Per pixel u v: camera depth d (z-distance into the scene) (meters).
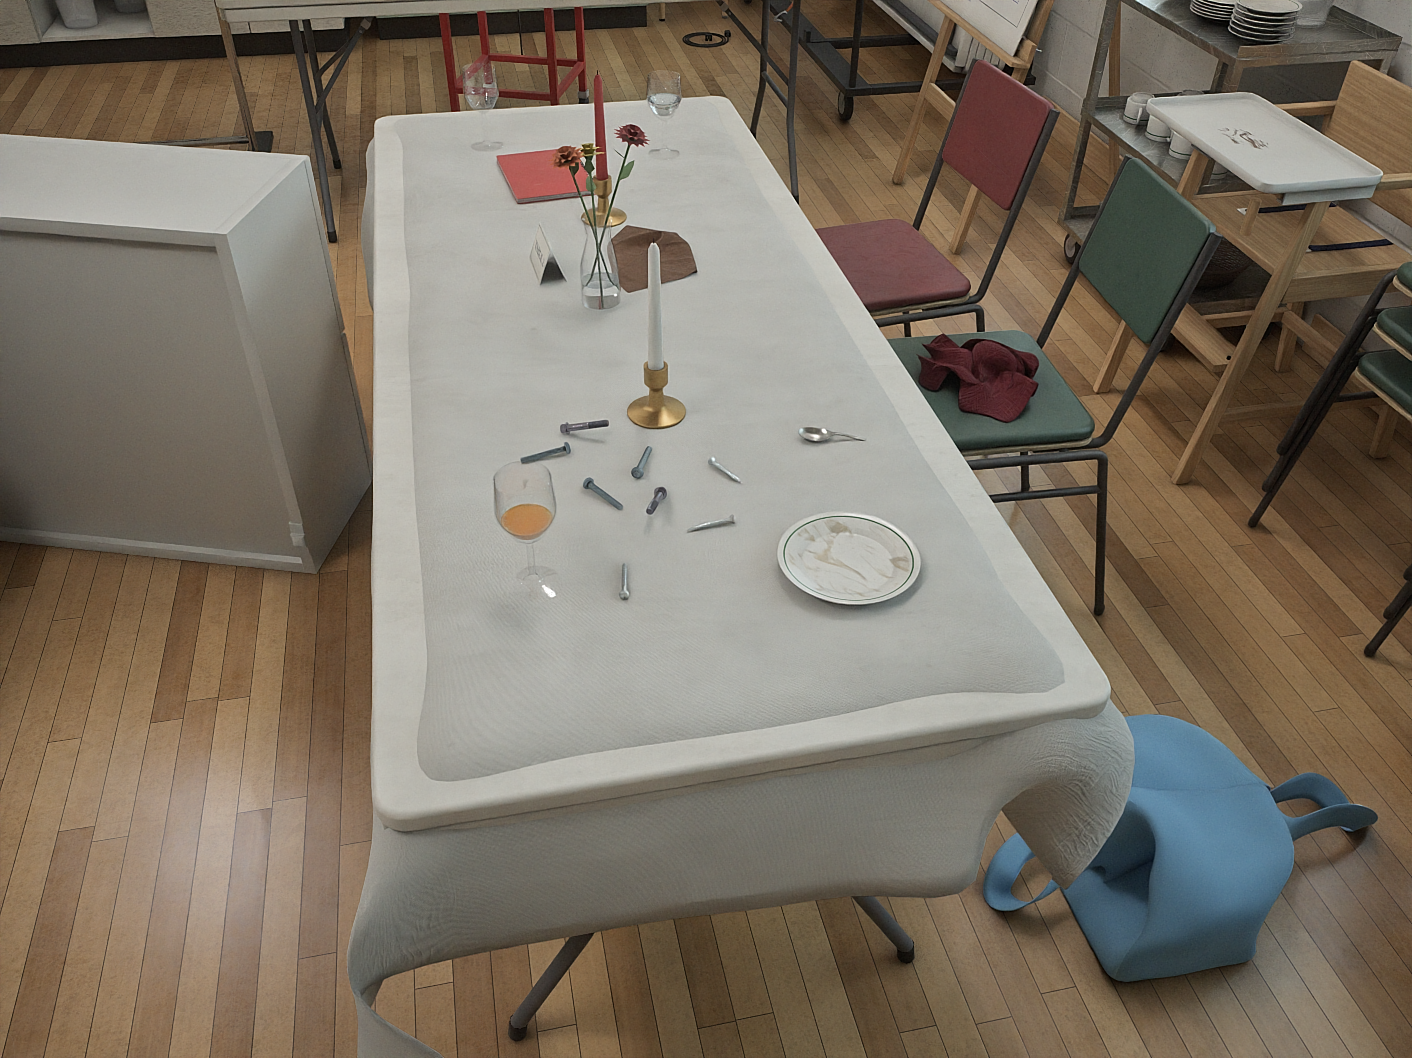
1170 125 2.515
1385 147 2.529
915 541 1.396
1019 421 2.129
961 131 2.625
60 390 2.259
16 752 2.079
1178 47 3.624
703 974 1.771
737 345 1.753
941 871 1.241
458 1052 1.673
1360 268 2.472
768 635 1.275
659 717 1.175
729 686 1.208
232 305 2.062
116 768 2.055
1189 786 1.897
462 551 1.368
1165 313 2.017
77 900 1.852
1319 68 3.053
